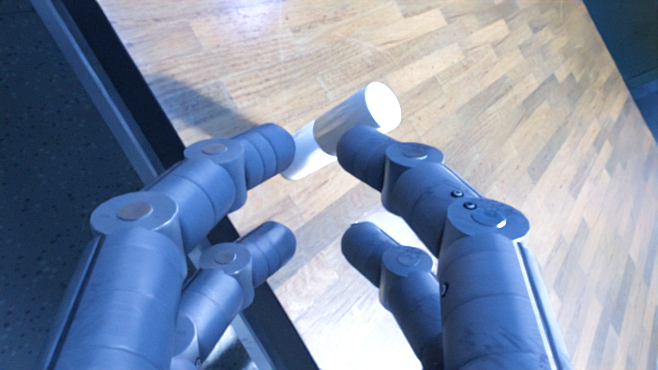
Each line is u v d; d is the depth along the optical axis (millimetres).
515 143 458
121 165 938
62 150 875
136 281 103
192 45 242
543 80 564
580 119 607
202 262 179
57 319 95
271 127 177
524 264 111
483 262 110
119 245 112
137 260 108
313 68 298
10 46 875
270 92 267
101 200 892
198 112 232
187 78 234
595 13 886
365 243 195
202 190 142
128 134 263
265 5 288
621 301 504
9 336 739
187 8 248
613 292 497
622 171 653
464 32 462
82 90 935
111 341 88
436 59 408
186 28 243
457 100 409
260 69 268
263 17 283
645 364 491
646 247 615
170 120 220
